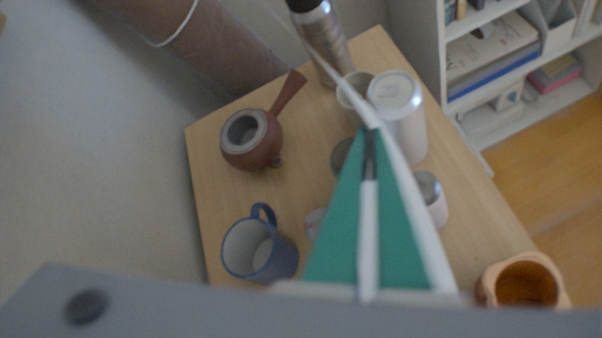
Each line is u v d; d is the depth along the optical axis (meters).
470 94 1.039
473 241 0.451
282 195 0.578
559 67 1.285
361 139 0.153
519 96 1.261
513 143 1.320
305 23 0.506
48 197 0.366
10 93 0.374
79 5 0.597
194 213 0.661
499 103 1.256
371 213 0.162
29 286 0.054
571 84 1.325
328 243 0.090
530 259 0.338
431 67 0.929
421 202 0.217
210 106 1.038
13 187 0.329
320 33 0.522
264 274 0.442
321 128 0.613
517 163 1.282
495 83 1.028
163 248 0.523
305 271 0.081
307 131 0.620
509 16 0.999
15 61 0.400
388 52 0.641
